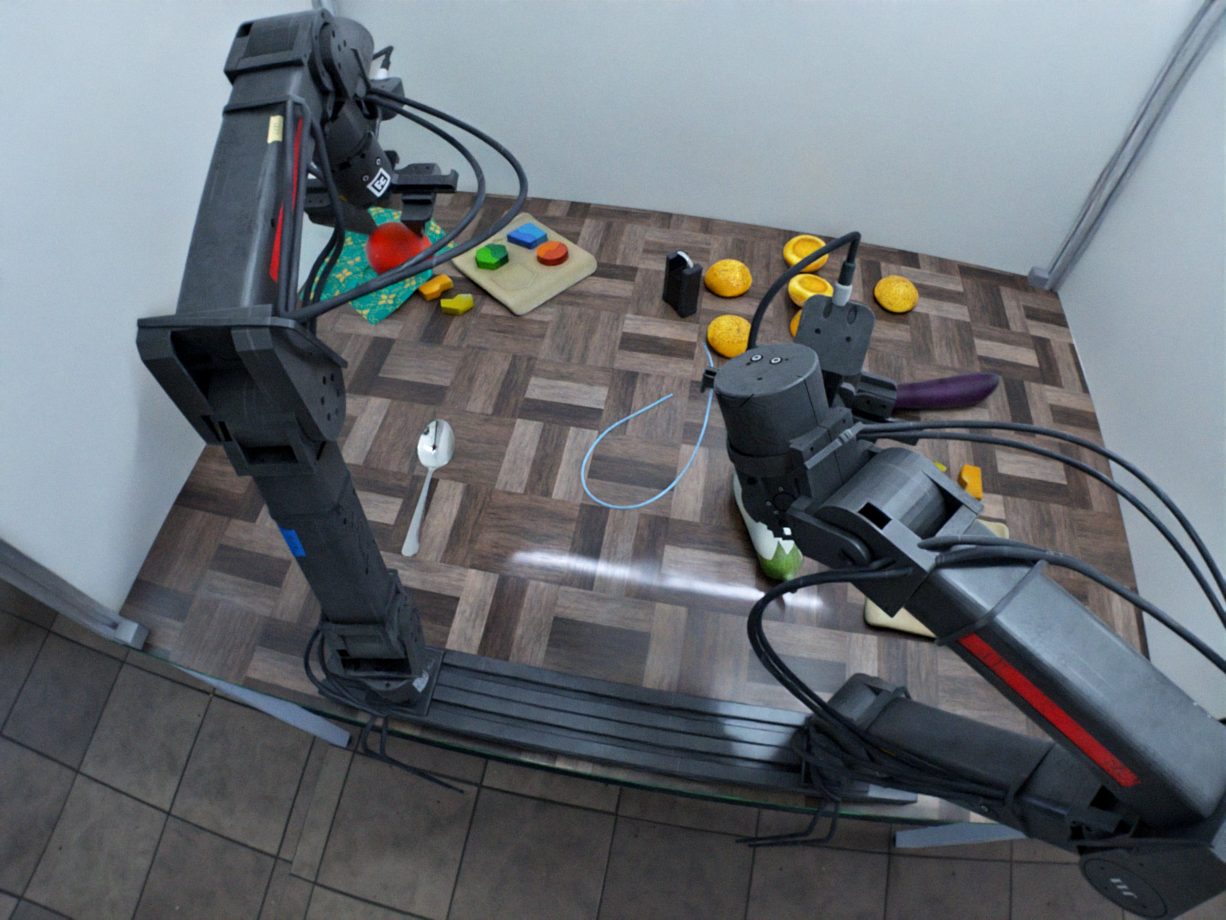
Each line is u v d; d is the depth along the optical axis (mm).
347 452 859
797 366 365
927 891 1223
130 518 728
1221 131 652
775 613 749
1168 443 741
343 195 536
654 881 1249
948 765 412
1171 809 249
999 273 1097
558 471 849
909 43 814
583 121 1026
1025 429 417
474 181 1161
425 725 668
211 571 758
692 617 745
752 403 358
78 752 1312
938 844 1090
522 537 797
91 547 664
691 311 999
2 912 1106
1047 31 742
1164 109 752
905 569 320
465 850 1273
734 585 767
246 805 1290
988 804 360
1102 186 901
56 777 1272
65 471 614
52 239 543
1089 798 318
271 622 726
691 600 756
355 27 467
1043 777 356
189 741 1358
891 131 937
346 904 1193
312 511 436
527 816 1317
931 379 950
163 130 658
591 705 650
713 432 888
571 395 918
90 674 1423
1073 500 837
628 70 938
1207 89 674
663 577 772
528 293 1001
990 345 995
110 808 1249
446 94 1015
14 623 1477
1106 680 275
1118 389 869
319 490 424
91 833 1212
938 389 887
